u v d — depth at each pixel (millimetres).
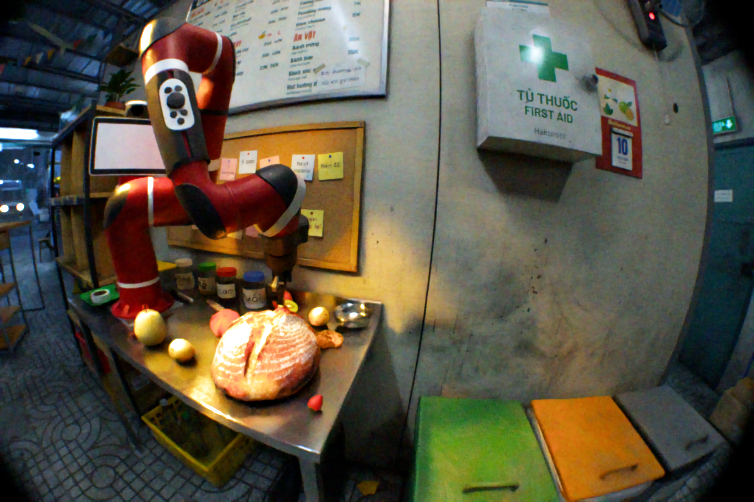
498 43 425
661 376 501
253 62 694
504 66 433
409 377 741
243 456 820
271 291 525
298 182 433
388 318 727
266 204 391
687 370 924
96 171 425
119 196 430
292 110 700
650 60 378
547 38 389
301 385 381
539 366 635
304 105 689
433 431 519
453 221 644
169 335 488
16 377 524
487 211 618
